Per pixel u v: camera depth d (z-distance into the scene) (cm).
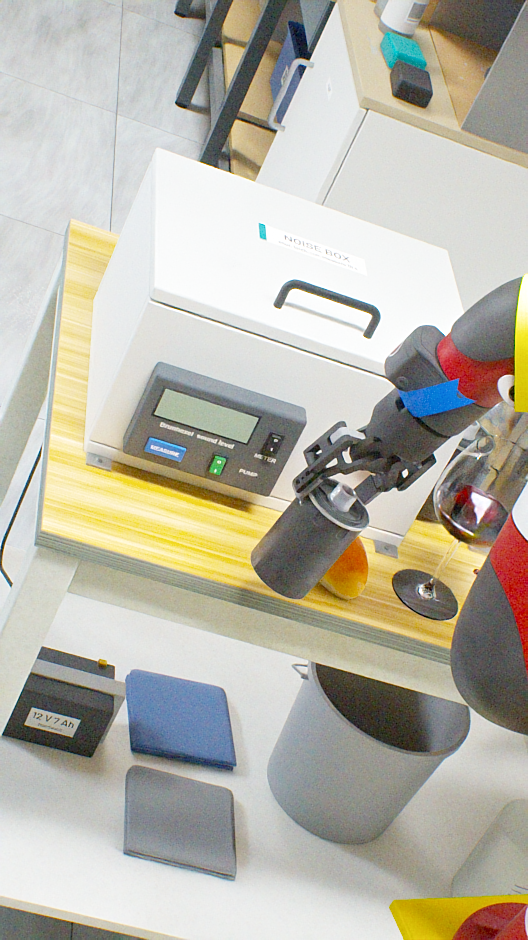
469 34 331.5
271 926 233.9
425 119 291.3
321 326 194.1
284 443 195.4
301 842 248.5
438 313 208.3
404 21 314.1
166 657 268.4
